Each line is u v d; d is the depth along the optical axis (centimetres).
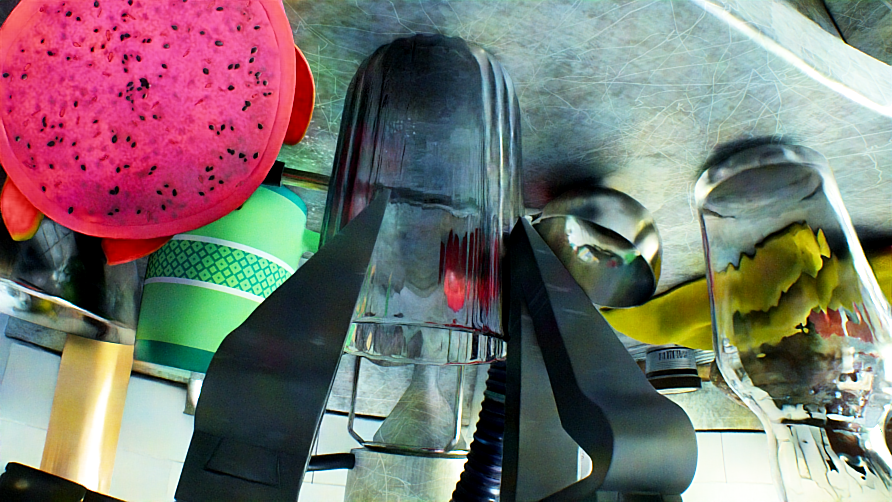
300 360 8.4
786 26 16.5
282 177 24.9
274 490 7.3
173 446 55.4
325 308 10.1
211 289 25.4
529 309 12.4
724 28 15.1
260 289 26.8
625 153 22.7
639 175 24.2
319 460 40.5
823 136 19.0
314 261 11.1
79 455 40.1
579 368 9.8
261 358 8.1
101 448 41.7
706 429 84.2
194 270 25.7
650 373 55.0
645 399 8.9
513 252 14.0
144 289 26.9
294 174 24.9
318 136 24.7
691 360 53.1
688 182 24.2
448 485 37.6
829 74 16.3
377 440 43.1
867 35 36.4
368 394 68.0
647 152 22.4
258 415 7.6
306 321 9.8
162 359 24.0
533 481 11.0
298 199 30.4
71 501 6.6
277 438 7.6
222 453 7.6
